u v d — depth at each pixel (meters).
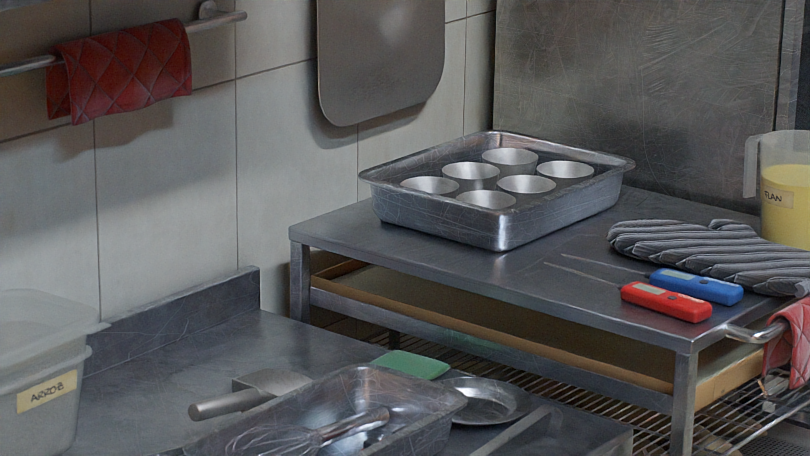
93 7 2.370
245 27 2.587
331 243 2.613
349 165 2.820
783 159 2.540
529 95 2.957
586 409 2.726
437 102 2.953
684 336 2.299
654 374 2.419
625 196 2.804
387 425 2.330
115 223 2.477
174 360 2.519
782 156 2.540
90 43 2.293
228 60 2.575
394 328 2.601
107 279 2.487
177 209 2.560
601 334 2.542
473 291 2.478
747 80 2.717
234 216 2.650
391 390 2.324
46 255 2.396
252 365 2.507
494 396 2.412
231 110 2.601
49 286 2.411
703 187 2.804
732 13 2.707
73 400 2.238
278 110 2.674
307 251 2.663
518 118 2.981
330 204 2.805
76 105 2.277
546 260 2.541
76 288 2.448
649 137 2.841
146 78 2.357
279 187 2.710
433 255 2.553
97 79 2.300
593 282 2.466
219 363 2.512
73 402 2.241
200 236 2.606
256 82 2.628
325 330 2.625
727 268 2.455
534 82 2.946
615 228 2.590
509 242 2.554
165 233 2.552
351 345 2.576
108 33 2.323
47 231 2.389
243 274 2.654
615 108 2.866
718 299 2.394
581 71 2.888
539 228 2.600
